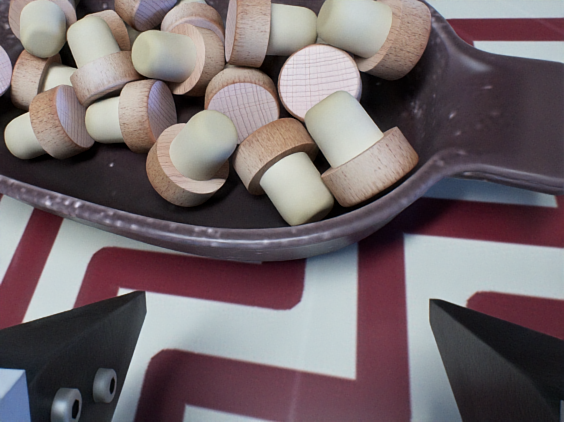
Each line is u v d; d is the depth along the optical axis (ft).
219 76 0.674
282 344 0.562
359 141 0.542
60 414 0.270
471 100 0.566
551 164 0.489
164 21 0.783
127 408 0.550
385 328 0.553
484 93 0.561
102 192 0.703
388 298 0.572
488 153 0.508
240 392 0.540
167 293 0.622
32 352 0.278
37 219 0.724
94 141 0.742
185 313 0.603
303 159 0.592
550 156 0.494
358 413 0.509
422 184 0.500
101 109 0.701
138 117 0.658
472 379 0.311
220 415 0.530
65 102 0.707
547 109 0.527
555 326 0.525
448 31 0.620
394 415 0.503
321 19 0.612
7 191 0.590
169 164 0.616
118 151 0.743
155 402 0.549
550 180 0.481
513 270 0.567
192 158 0.593
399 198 0.495
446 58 0.610
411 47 0.580
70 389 0.281
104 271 0.655
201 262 0.639
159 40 0.662
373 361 0.535
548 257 0.569
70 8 0.780
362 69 0.626
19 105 0.773
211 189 0.622
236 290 0.609
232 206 0.652
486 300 0.553
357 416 0.508
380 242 0.614
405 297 0.570
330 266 0.607
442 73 0.617
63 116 0.690
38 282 0.663
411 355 0.533
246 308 0.594
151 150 0.643
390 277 0.586
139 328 0.427
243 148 0.599
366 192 0.527
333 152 0.556
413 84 0.681
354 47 0.603
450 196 0.634
